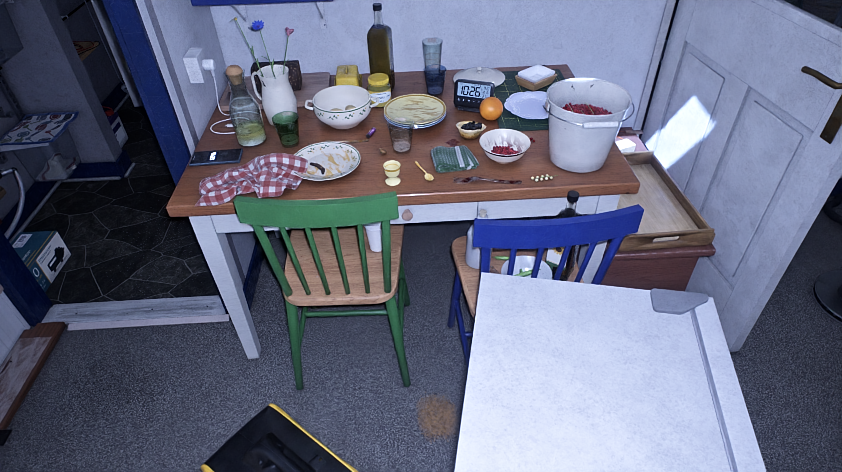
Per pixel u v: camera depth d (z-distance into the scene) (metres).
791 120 1.591
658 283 1.908
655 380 0.918
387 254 1.495
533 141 1.701
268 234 2.537
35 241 2.339
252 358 2.017
